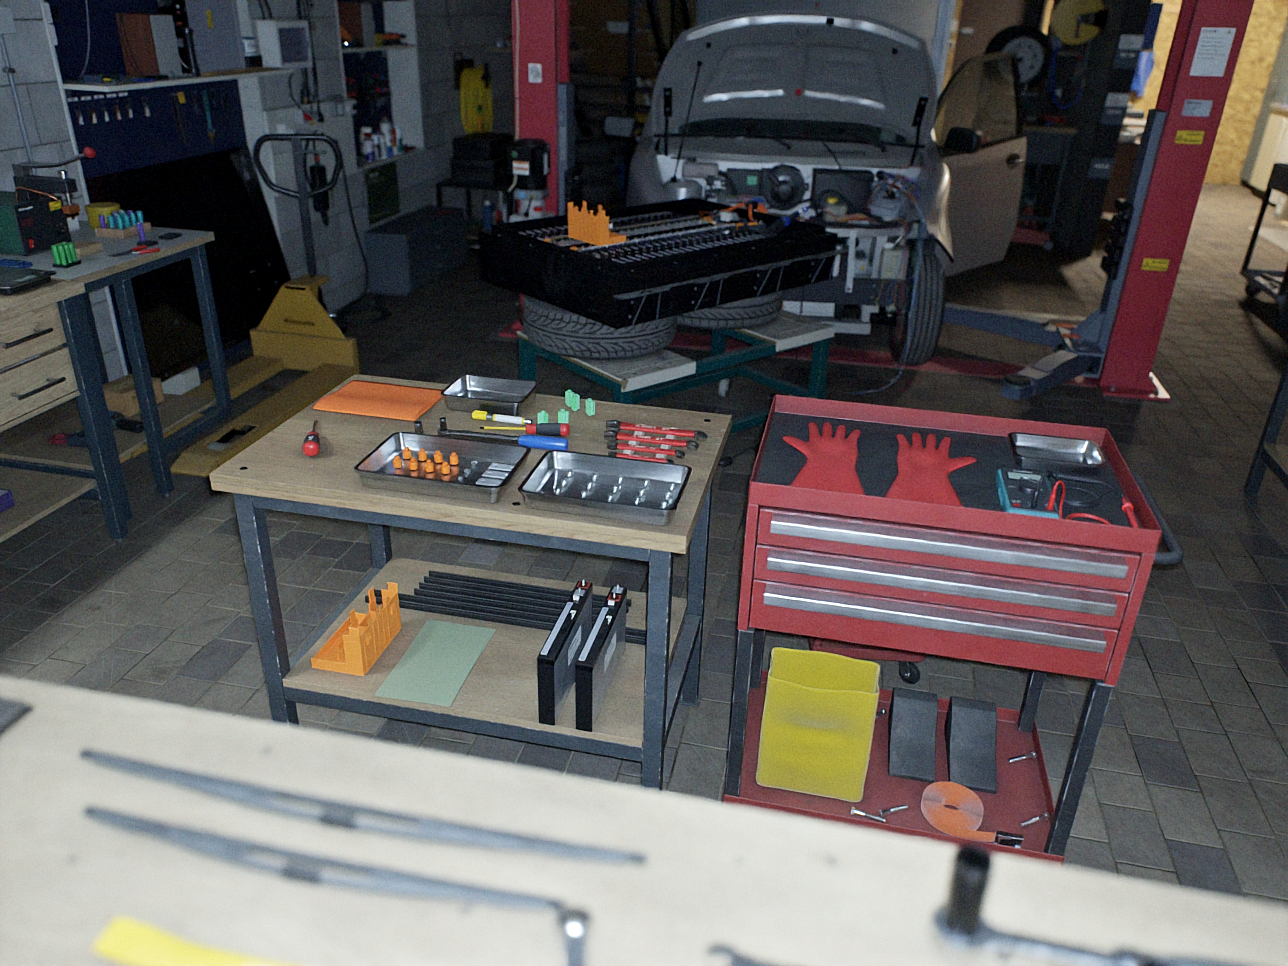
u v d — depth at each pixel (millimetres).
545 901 722
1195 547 3428
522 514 1804
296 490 1889
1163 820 2260
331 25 5261
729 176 4906
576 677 1964
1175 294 6546
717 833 796
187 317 4351
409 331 5351
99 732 883
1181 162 4372
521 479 1936
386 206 6073
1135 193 4519
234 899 726
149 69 3947
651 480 1941
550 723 2031
